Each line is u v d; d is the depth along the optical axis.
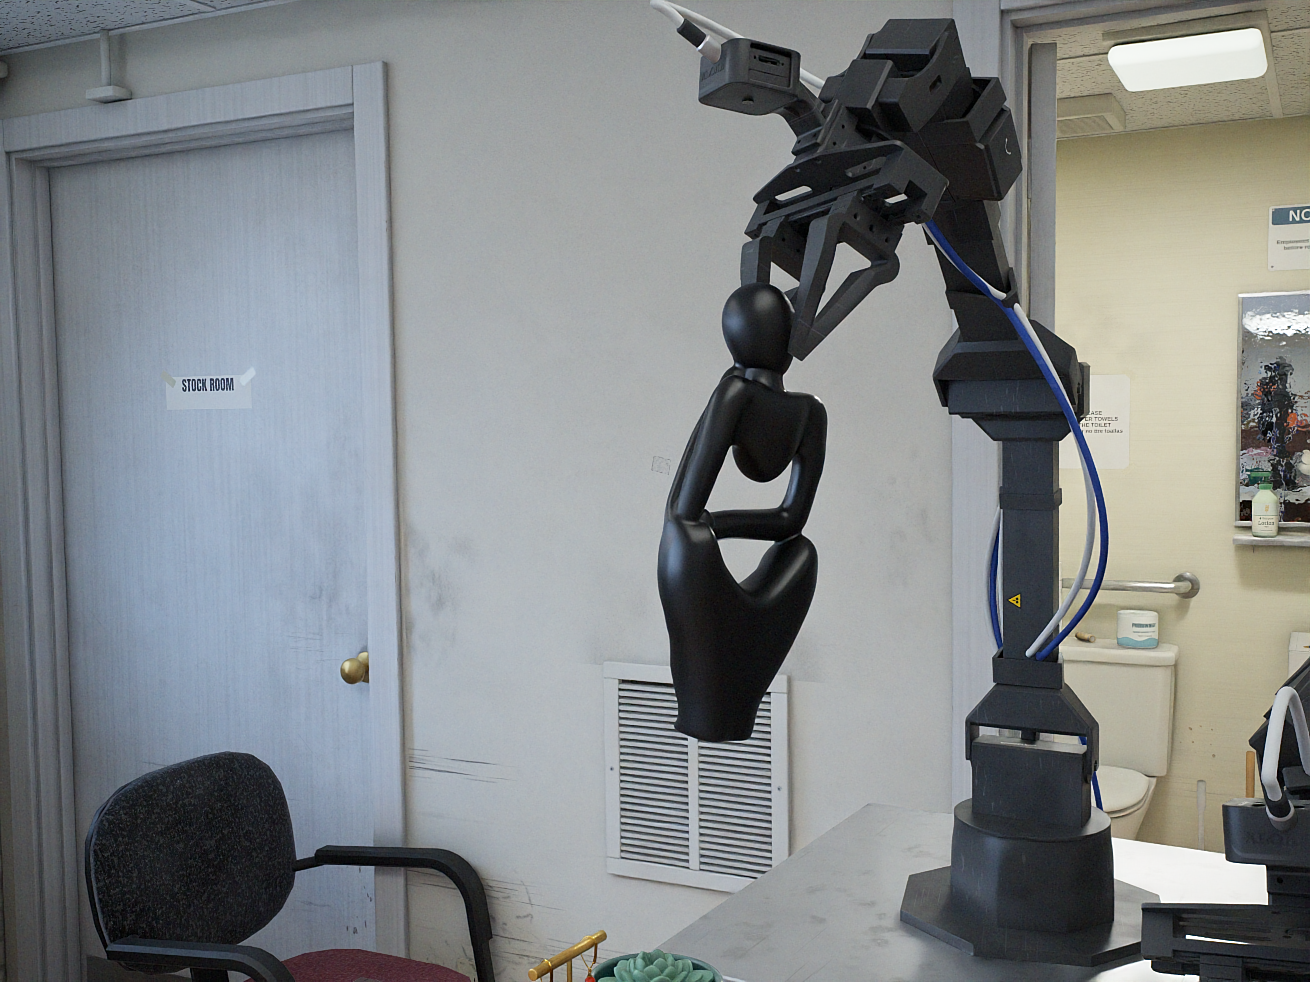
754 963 1.018
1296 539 3.743
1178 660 4.002
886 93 0.779
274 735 2.856
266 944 2.902
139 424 2.974
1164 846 1.277
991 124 0.840
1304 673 0.723
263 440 2.820
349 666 2.679
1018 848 1.052
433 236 2.503
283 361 2.783
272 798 2.591
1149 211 3.961
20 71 2.955
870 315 2.143
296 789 2.838
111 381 3.004
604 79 2.326
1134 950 1.026
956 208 0.885
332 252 2.709
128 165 2.940
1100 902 1.062
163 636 2.981
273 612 2.836
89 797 3.116
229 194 2.819
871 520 2.163
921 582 2.133
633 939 2.406
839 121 0.783
